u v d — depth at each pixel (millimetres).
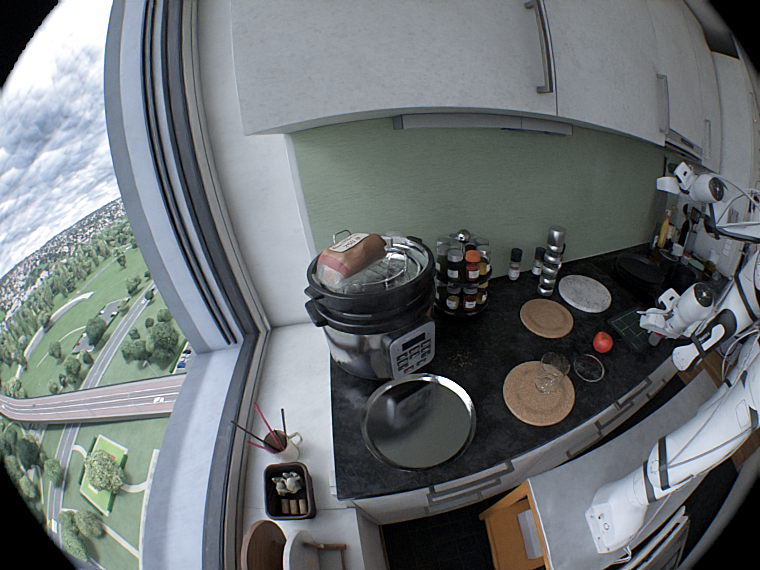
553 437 435
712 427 106
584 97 382
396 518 746
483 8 282
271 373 958
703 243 827
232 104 705
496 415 521
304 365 989
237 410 713
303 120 362
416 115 573
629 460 393
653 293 735
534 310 791
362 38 305
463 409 551
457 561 662
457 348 721
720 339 188
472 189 809
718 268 703
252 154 816
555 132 628
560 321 725
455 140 720
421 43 319
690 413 376
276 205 929
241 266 973
